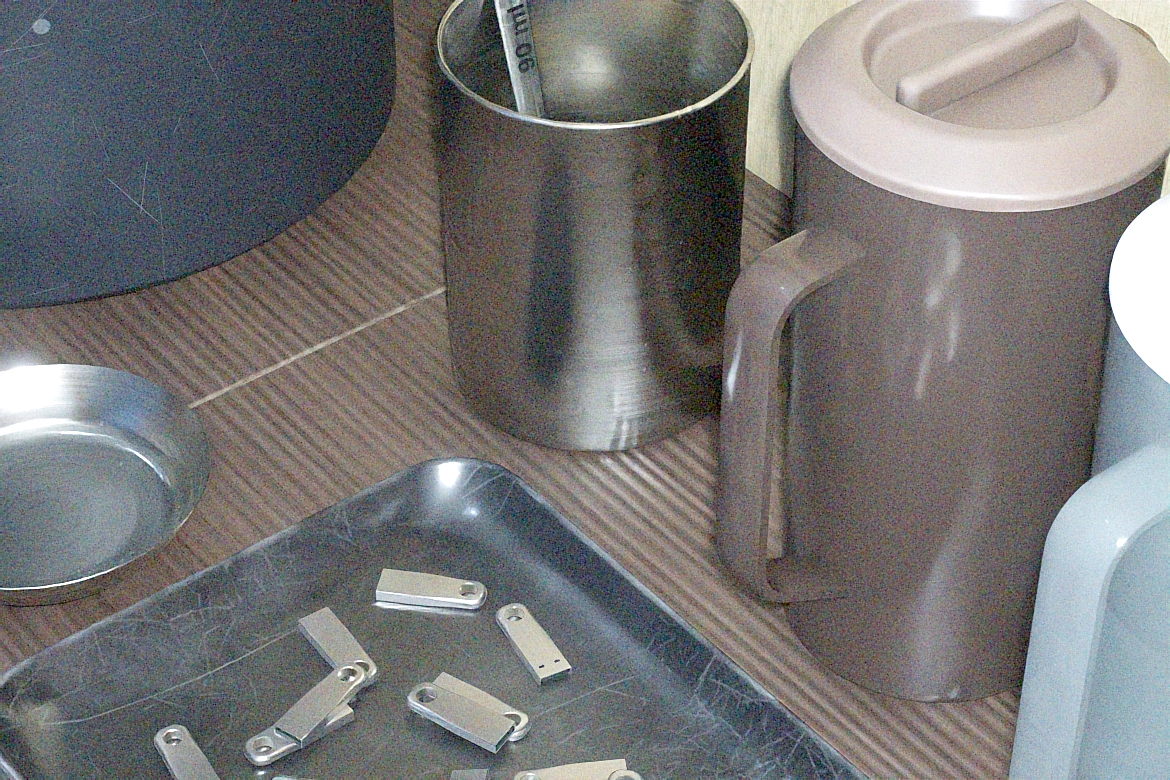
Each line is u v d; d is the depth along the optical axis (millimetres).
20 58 1026
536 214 982
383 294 1136
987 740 935
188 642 919
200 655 918
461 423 1069
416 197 1192
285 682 908
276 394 1083
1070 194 797
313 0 1095
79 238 1084
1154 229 769
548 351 1023
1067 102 832
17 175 1059
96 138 1057
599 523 1023
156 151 1073
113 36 1032
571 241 986
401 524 965
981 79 832
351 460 1052
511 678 910
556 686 907
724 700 892
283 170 1124
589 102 1086
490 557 957
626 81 1078
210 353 1104
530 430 1053
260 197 1121
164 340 1111
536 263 997
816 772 864
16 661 964
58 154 1057
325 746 885
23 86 1034
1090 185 799
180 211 1096
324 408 1077
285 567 942
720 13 1027
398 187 1198
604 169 964
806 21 1129
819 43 851
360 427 1067
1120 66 832
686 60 1057
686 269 1009
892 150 805
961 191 796
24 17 1014
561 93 1082
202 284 1141
